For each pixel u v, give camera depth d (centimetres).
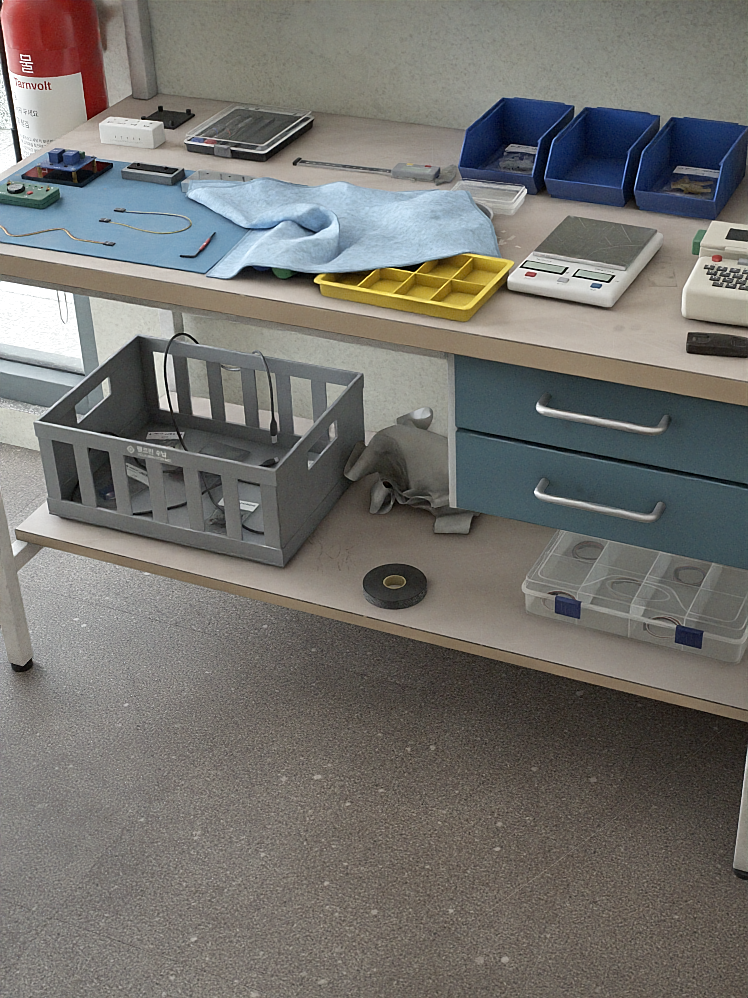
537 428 185.8
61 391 300.5
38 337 347.1
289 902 208.4
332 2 232.7
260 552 232.5
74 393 245.6
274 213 202.4
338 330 187.2
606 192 206.2
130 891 211.1
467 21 225.4
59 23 236.8
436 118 235.3
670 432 178.5
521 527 239.6
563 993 194.2
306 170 222.8
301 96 243.0
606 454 183.6
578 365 175.9
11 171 227.3
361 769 229.1
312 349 266.8
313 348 266.6
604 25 217.4
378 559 234.2
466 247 193.9
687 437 177.9
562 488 188.6
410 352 188.8
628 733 233.2
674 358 173.1
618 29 216.8
